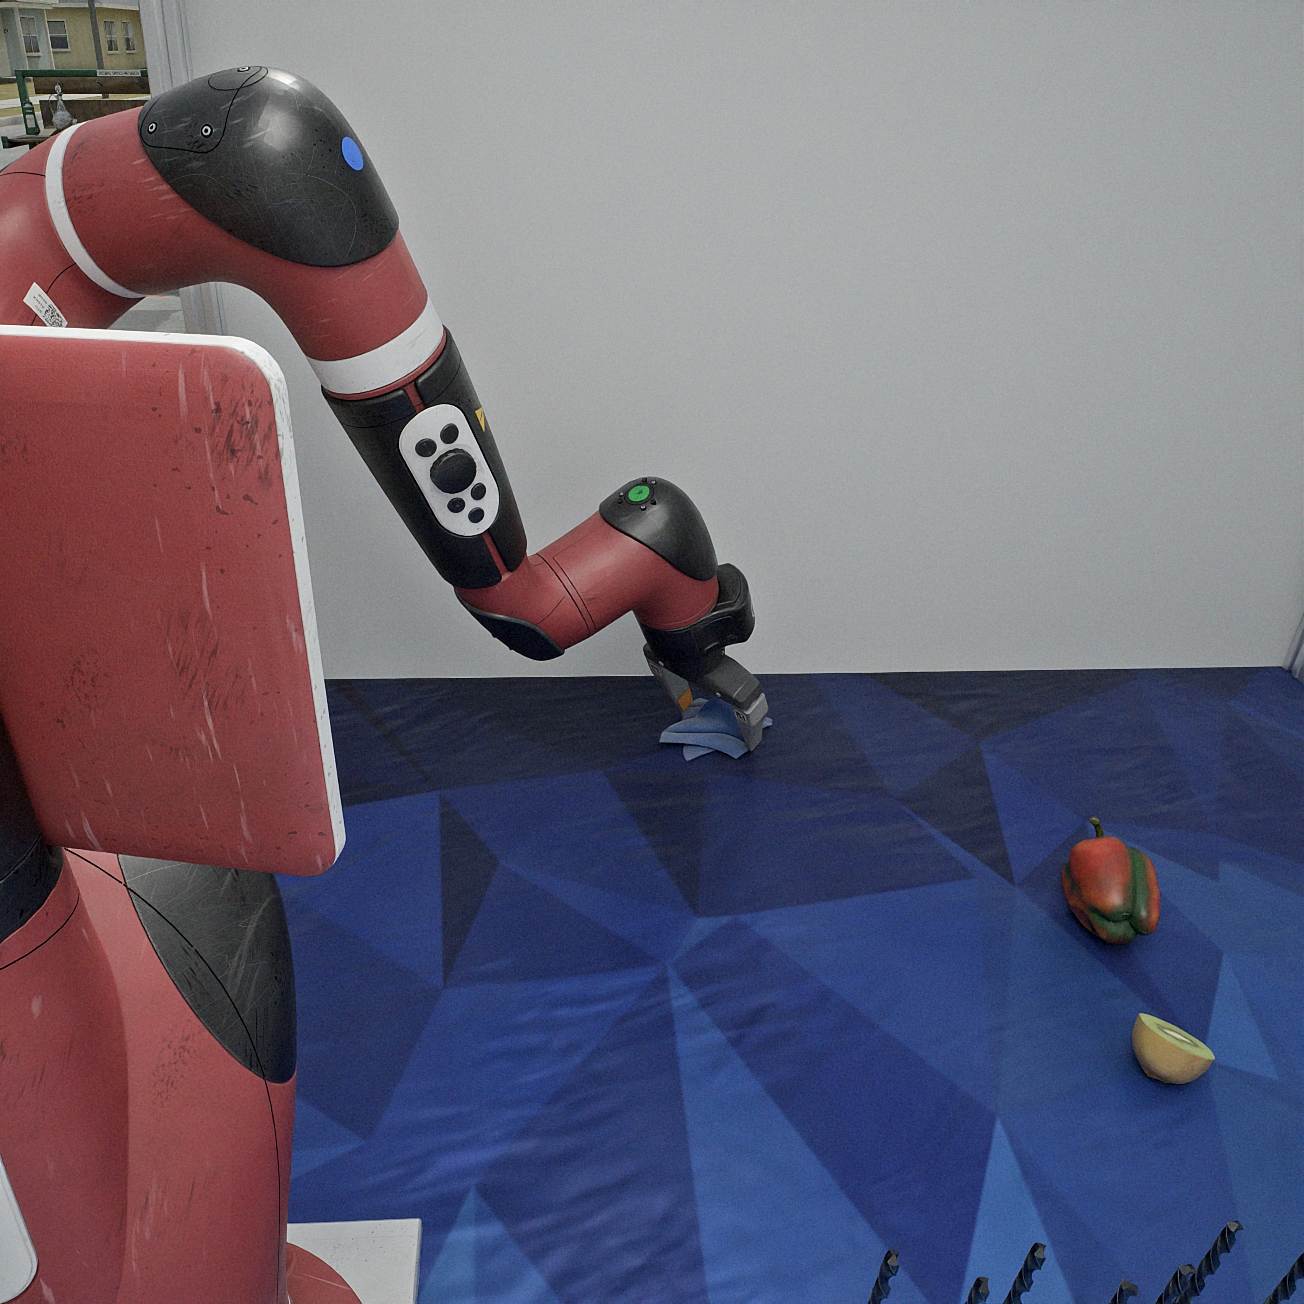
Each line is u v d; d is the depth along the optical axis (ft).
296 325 1.979
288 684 0.886
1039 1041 2.502
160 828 0.979
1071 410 3.509
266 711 0.896
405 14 2.712
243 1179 1.250
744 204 3.060
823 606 3.816
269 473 0.790
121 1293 1.162
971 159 3.053
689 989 2.603
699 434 3.424
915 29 2.853
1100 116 3.019
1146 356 3.433
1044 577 3.849
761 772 3.407
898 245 3.166
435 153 2.902
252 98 1.701
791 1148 2.226
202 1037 1.201
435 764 3.357
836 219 3.108
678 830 3.135
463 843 3.036
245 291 3.041
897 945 2.765
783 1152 2.217
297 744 0.919
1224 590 3.964
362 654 3.724
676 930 2.778
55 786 0.962
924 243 3.171
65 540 0.820
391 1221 1.992
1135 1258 2.025
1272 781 3.488
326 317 1.943
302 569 0.852
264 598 0.841
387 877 2.895
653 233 3.078
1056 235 3.195
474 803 3.197
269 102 1.707
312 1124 2.214
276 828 0.967
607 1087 2.341
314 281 1.882
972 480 3.611
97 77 22.100
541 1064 2.386
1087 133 3.042
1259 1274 1.995
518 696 3.728
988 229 3.166
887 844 3.123
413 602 3.637
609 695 3.764
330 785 0.964
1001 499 3.661
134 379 0.753
